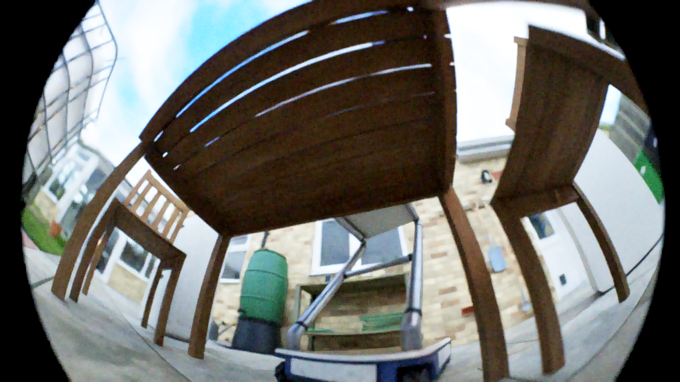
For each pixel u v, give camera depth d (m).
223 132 0.526
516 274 1.431
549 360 0.118
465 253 0.458
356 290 2.014
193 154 0.598
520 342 0.461
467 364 0.495
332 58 0.382
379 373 0.322
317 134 0.559
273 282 1.938
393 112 0.499
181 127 0.480
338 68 0.404
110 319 0.250
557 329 0.143
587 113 0.134
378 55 0.373
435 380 0.409
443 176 0.592
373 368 0.329
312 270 2.509
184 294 0.826
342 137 0.576
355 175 0.686
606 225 0.243
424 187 0.675
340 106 0.490
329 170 0.668
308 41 0.343
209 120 0.483
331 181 0.707
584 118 0.148
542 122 0.204
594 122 0.136
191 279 0.916
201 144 0.548
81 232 0.171
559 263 1.378
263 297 1.781
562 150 0.233
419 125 0.525
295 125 0.533
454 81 0.401
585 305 0.273
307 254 2.644
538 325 0.185
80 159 1.136
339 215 0.735
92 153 1.431
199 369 0.337
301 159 0.630
